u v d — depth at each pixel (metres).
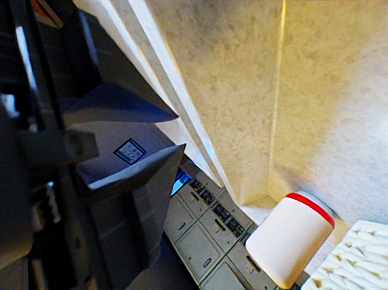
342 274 0.180
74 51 0.061
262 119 0.213
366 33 0.097
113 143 3.332
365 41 0.099
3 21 0.061
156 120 0.119
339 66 0.119
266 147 0.269
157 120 0.120
